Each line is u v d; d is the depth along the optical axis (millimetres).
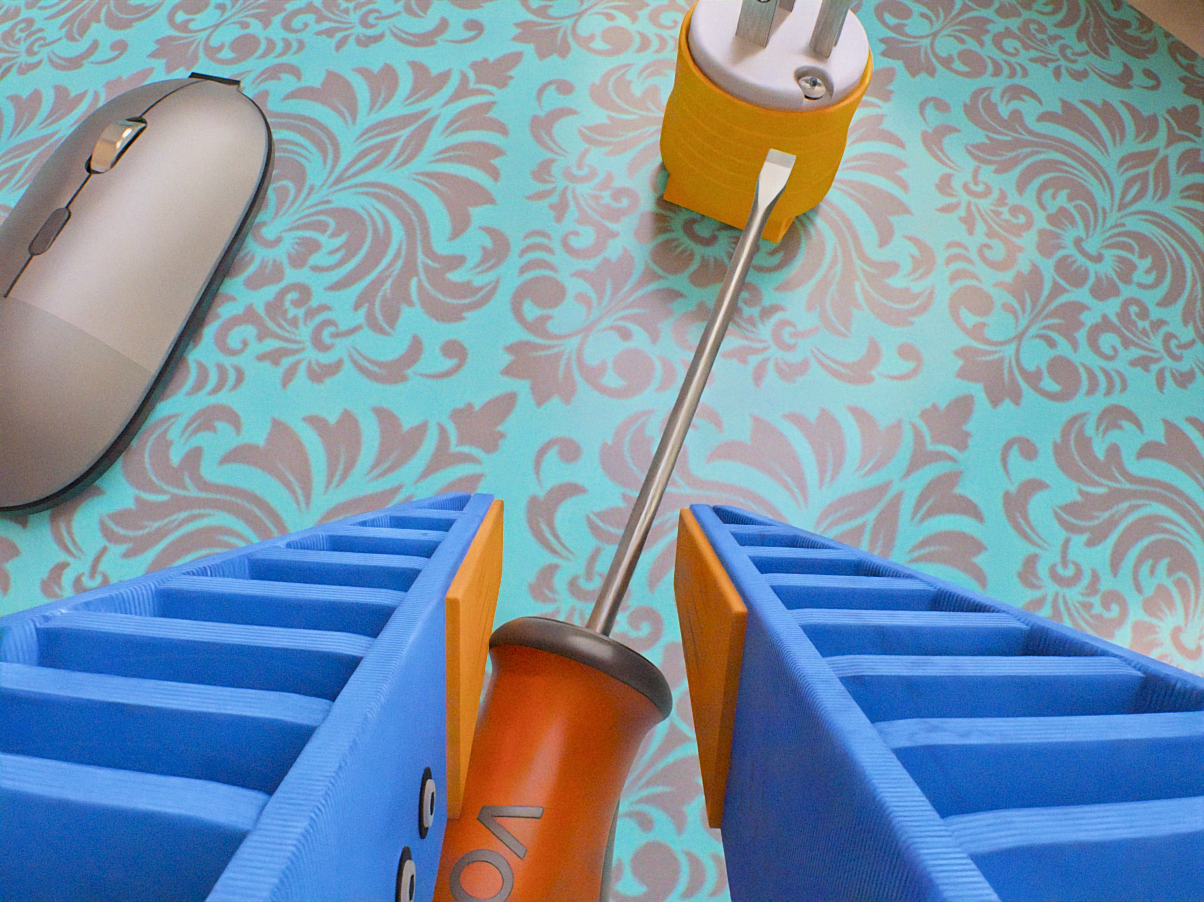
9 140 207
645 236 203
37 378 160
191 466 177
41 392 160
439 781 62
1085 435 191
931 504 183
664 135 196
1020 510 183
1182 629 175
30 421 160
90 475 169
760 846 54
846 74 168
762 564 77
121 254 172
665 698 84
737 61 168
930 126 222
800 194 191
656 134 215
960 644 59
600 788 79
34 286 163
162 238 178
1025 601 176
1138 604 177
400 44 223
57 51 220
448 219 202
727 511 97
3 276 163
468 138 212
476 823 73
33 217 171
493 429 184
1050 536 181
